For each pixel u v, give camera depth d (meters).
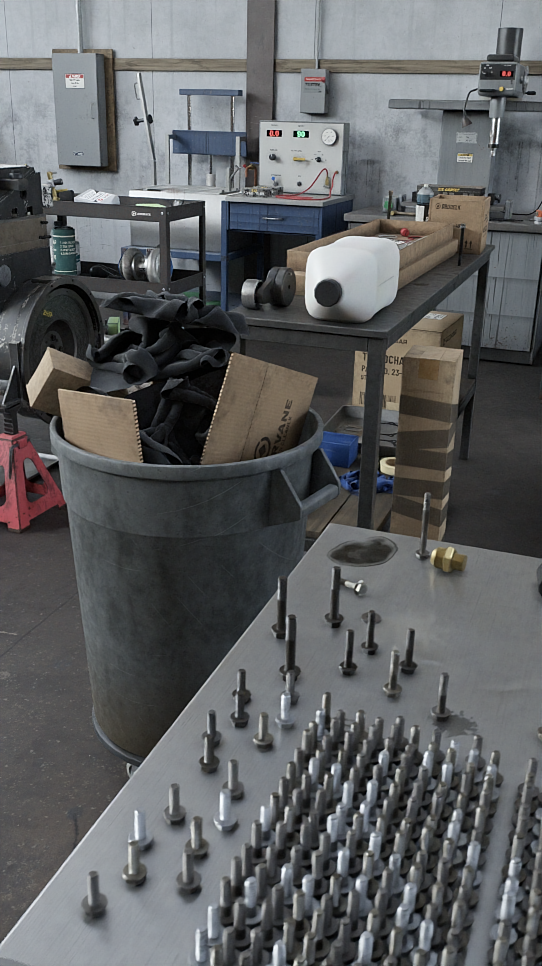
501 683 0.905
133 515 1.714
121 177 7.012
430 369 2.265
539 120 5.888
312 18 6.152
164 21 6.499
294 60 6.270
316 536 2.458
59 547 3.167
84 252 7.338
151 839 0.689
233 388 1.729
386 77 6.117
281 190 6.137
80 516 1.804
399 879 0.659
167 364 1.832
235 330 1.789
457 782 0.757
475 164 5.856
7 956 0.599
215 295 6.794
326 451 2.910
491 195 5.640
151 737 1.939
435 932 0.613
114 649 1.886
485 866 0.682
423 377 2.278
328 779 0.715
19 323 3.275
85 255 7.344
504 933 0.588
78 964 0.595
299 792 0.698
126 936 0.616
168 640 1.825
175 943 0.612
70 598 2.837
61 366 1.811
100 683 1.974
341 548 1.179
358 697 0.877
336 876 0.627
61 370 1.798
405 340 3.306
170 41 6.532
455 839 0.673
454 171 5.914
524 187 6.053
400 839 0.659
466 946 0.615
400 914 0.597
